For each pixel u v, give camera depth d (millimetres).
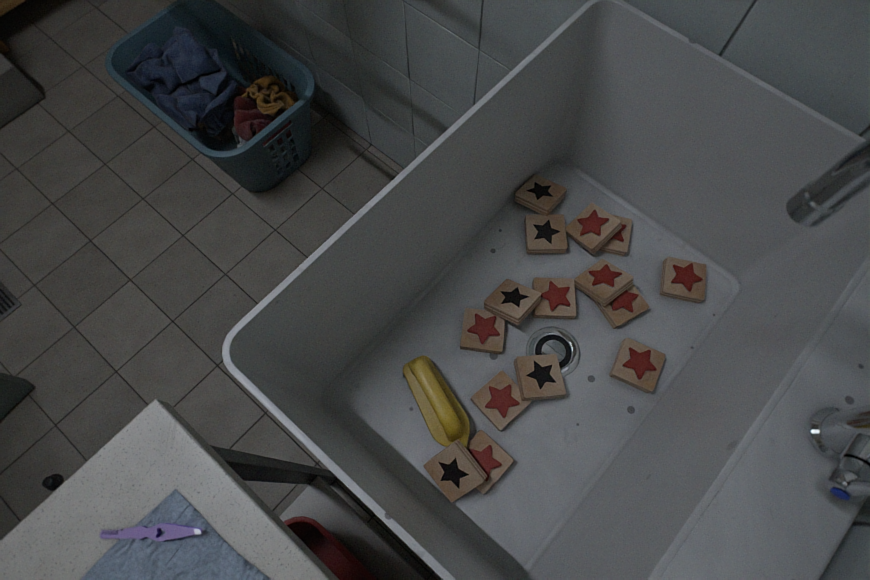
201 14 1515
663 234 898
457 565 506
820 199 301
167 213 1552
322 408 786
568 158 938
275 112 1430
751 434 478
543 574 659
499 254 887
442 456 729
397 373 817
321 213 1548
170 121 1335
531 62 637
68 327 1431
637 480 625
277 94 1454
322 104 1660
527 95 690
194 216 1548
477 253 888
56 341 1418
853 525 473
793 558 442
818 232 698
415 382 776
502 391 783
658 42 666
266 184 1535
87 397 1366
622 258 883
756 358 590
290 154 1509
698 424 592
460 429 723
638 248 889
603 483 726
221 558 453
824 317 519
